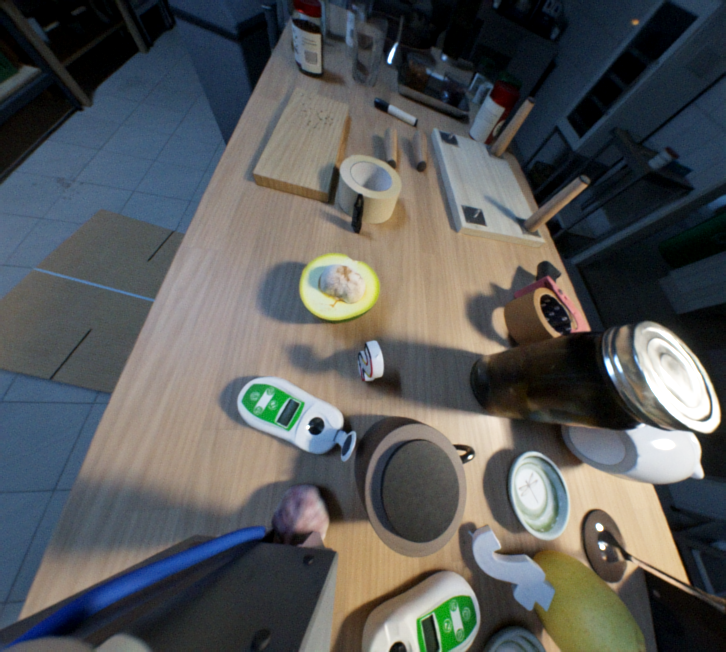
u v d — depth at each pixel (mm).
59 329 788
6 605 589
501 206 446
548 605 179
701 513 1186
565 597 177
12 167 1066
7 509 658
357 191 304
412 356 282
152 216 1155
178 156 1351
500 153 524
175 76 1639
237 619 68
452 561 208
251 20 978
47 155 1137
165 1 2039
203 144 1440
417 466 170
